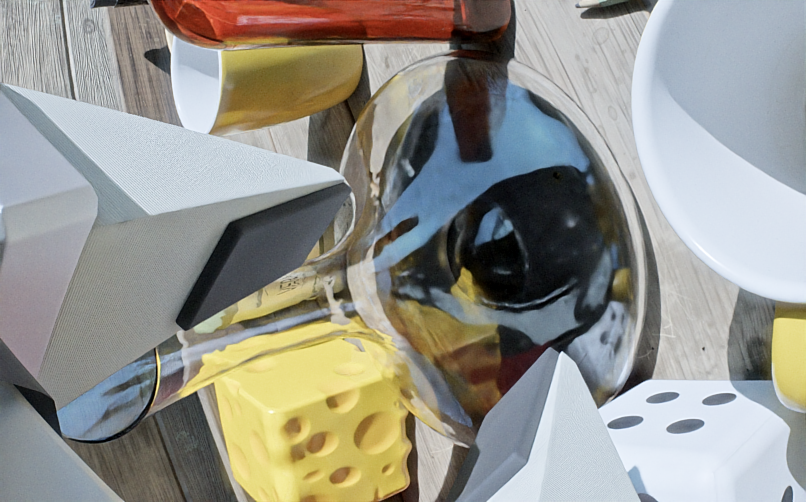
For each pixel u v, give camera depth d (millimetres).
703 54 174
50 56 590
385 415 452
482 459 81
